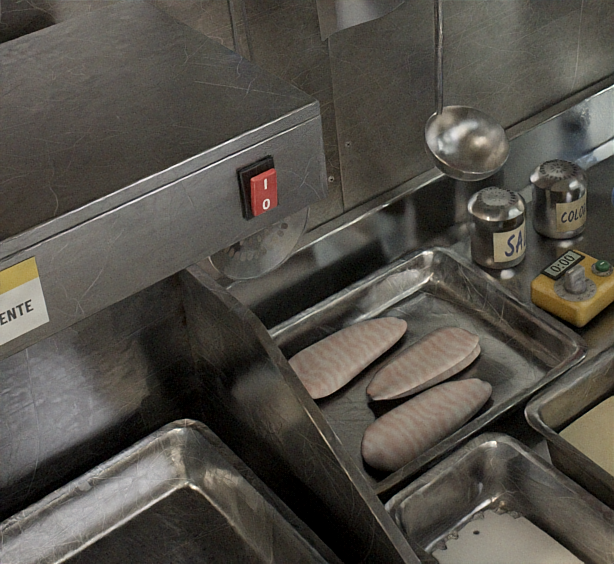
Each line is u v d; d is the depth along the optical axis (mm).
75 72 913
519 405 1231
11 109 867
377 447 1192
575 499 1054
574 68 1621
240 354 1078
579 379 1187
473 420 1233
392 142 1442
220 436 1191
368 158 1424
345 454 983
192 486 1168
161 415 1184
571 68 1617
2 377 1055
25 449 1093
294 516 1047
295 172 843
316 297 1406
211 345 1131
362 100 1391
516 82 1555
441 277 1439
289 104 835
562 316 1349
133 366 1144
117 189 755
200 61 910
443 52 1452
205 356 1154
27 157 802
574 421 1187
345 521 1006
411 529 1075
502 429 1220
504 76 1536
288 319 1347
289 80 1313
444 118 1419
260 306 1354
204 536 1115
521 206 1442
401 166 1464
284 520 1045
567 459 1129
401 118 1439
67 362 1094
